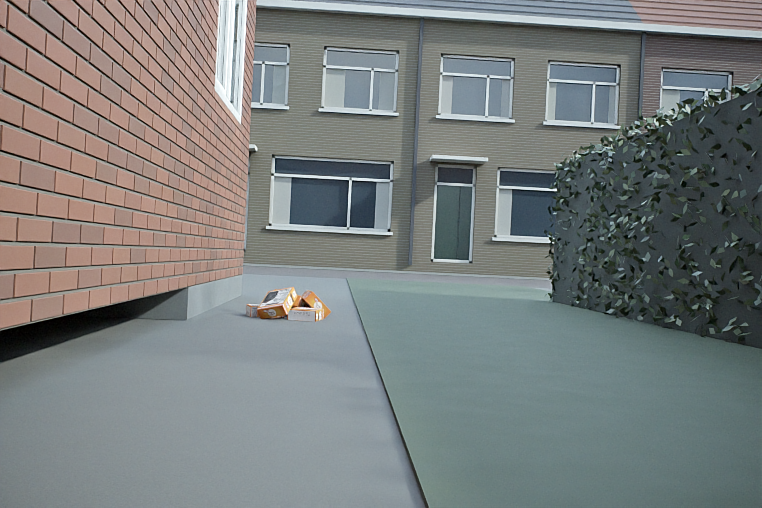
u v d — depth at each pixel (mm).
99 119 2341
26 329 3199
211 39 4193
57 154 2009
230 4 4949
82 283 2258
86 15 2177
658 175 4802
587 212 6260
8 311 1755
